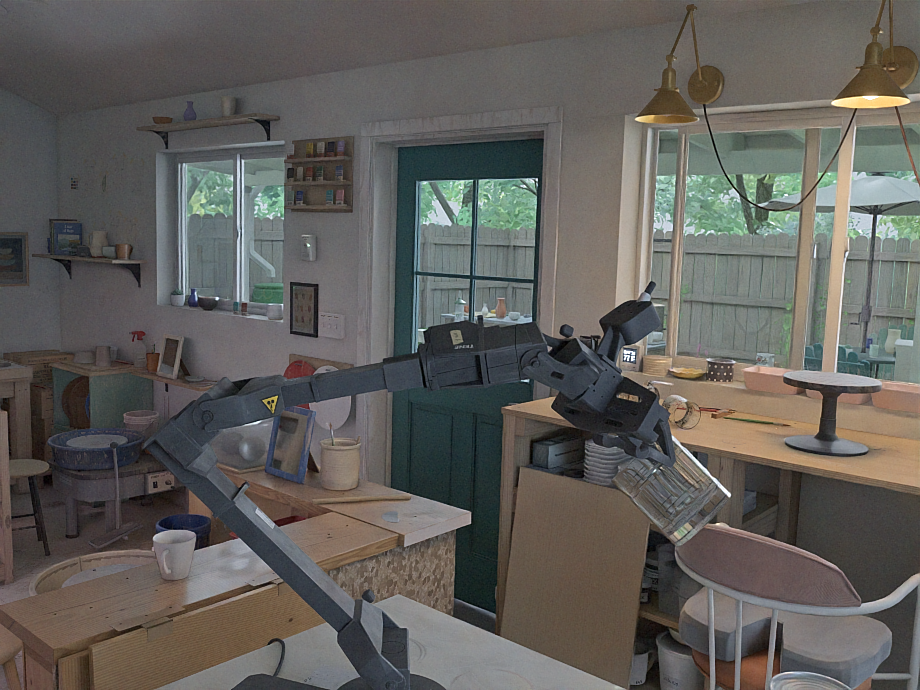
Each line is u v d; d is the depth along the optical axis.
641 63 2.953
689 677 2.440
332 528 2.505
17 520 4.742
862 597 2.600
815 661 1.724
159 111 4.957
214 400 0.760
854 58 2.505
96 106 5.383
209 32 3.918
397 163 3.926
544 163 3.245
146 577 2.103
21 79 5.271
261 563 2.220
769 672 1.746
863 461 2.195
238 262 4.794
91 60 4.648
